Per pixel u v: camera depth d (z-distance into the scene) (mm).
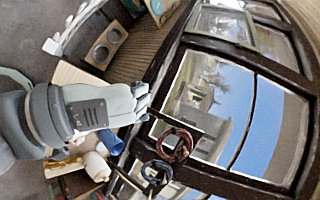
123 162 547
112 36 716
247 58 384
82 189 308
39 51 259
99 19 613
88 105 59
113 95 76
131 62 778
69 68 185
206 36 562
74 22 196
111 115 78
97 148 372
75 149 254
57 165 137
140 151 522
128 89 89
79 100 55
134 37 920
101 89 73
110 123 80
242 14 430
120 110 83
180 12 789
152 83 555
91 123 64
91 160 290
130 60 794
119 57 893
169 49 583
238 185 202
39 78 325
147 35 829
